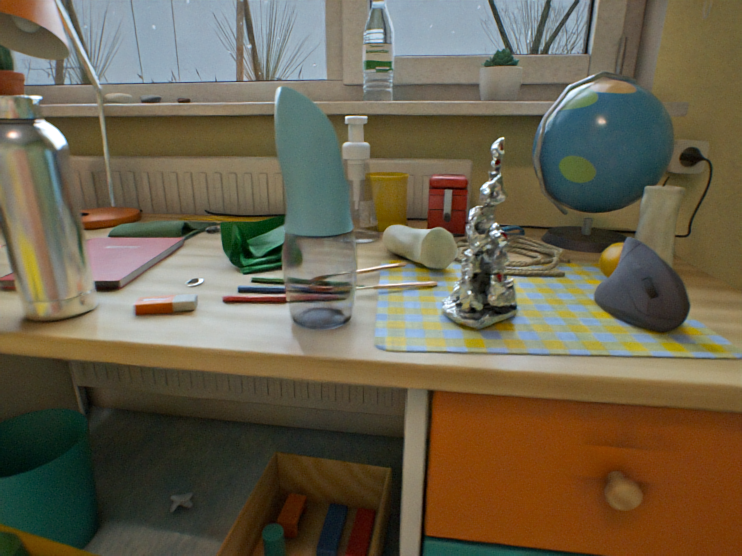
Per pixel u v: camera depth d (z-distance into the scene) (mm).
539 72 1003
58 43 776
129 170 1009
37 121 425
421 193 934
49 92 1200
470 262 426
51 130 431
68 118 1111
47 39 779
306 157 385
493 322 445
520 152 989
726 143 926
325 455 1187
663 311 425
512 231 839
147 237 771
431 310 488
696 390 355
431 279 582
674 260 667
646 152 626
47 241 437
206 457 1176
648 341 418
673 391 358
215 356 409
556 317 470
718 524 410
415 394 415
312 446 1220
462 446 422
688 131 929
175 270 621
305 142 381
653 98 642
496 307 465
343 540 934
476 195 1032
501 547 459
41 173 421
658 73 904
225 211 1007
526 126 971
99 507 1019
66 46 764
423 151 1018
